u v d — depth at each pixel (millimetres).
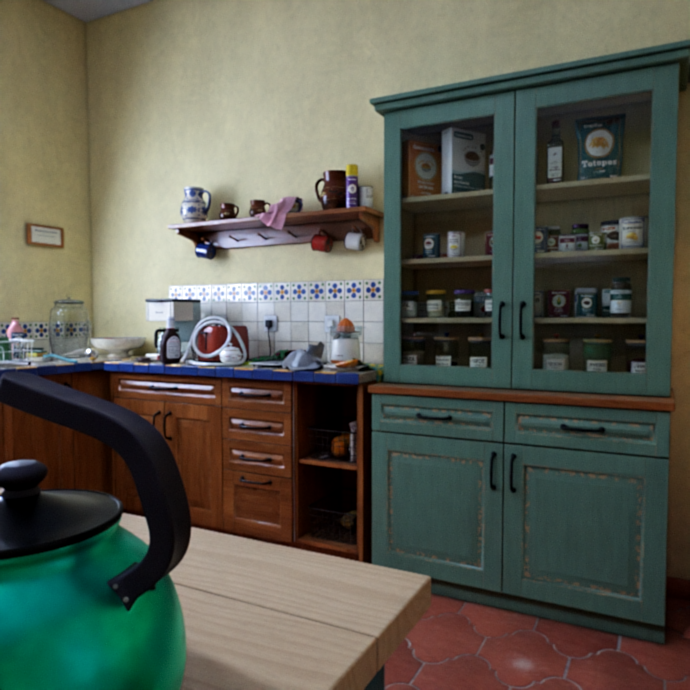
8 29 3395
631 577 2104
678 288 2397
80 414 386
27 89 3504
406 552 2499
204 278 3502
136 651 377
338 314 3094
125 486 3233
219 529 3029
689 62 2090
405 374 2583
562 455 2187
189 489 3024
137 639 381
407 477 2473
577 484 2169
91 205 3903
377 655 566
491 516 2318
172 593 437
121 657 368
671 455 2437
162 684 394
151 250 3682
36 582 363
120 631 373
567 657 2025
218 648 543
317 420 2893
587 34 2504
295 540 2767
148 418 3136
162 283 3654
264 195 3282
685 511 2424
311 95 3118
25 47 3488
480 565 2356
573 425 2166
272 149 3244
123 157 3752
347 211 2808
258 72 3261
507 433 2275
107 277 3867
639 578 2096
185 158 3524
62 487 3102
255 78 3272
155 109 3612
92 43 3828
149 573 382
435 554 2437
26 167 3510
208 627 580
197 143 3478
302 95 3143
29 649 340
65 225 3747
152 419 3125
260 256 3314
